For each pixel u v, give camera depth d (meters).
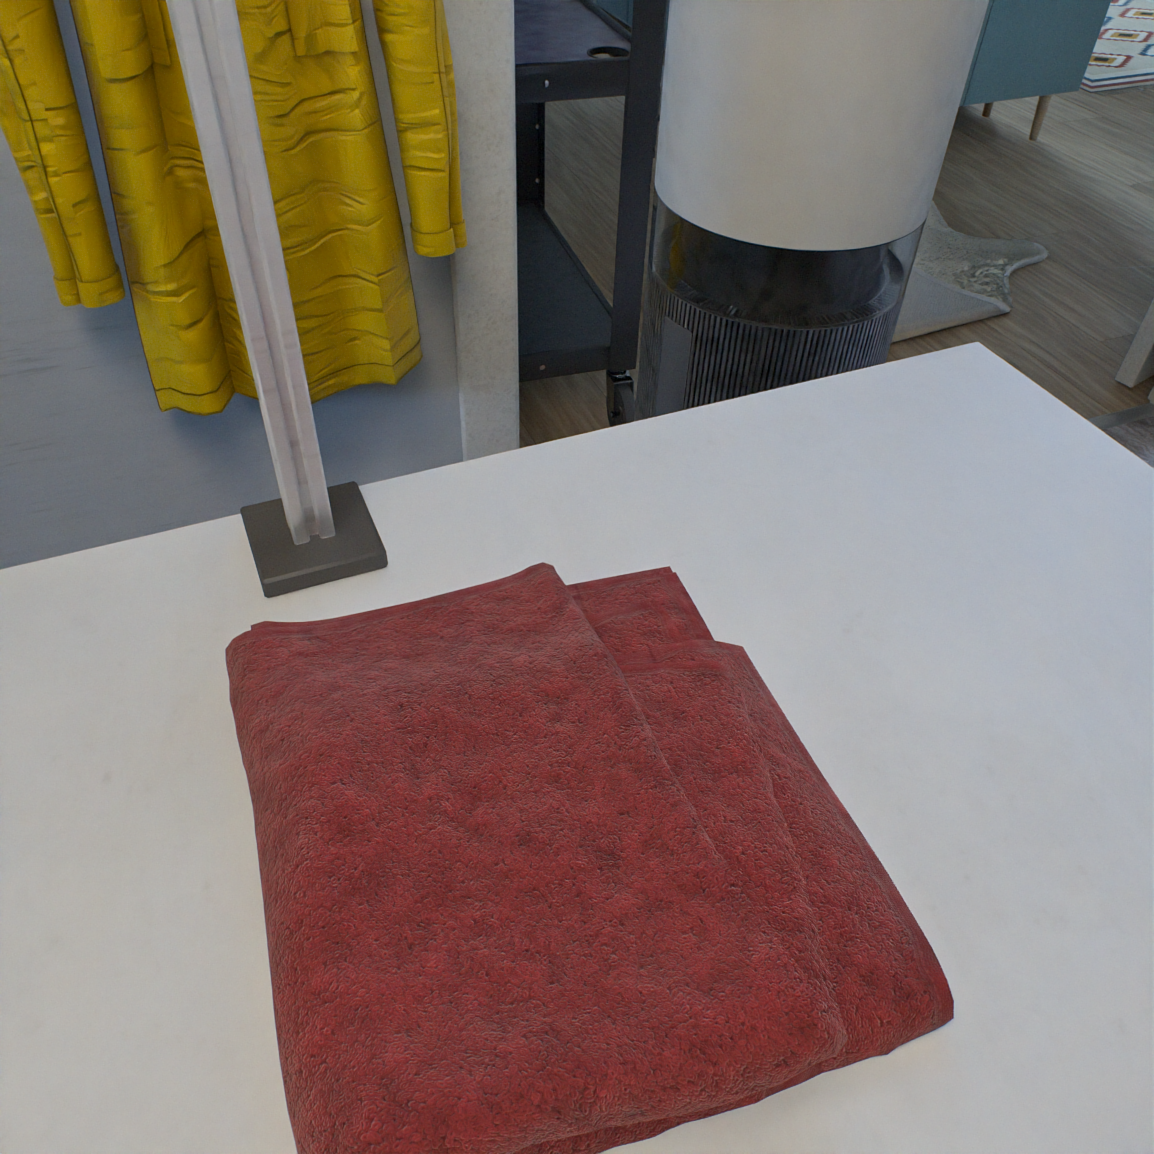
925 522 0.513
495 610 0.432
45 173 0.772
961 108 3.348
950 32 0.681
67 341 0.971
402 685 0.384
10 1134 0.292
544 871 0.325
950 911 0.353
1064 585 0.481
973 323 2.255
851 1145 0.297
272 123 0.808
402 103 0.849
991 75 2.840
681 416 0.578
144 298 0.885
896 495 0.529
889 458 0.553
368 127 0.850
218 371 0.951
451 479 0.528
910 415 0.586
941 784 0.393
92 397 1.018
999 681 0.434
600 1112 0.270
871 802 0.386
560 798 0.346
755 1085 0.281
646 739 0.359
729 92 0.715
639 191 1.561
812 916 0.325
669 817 0.337
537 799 0.345
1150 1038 0.323
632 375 2.050
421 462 1.242
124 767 0.388
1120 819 0.384
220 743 0.398
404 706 0.373
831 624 0.457
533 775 0.353
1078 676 0.438
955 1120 0.303
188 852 0.362
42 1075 0.304
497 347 1.157
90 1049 0.310
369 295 0.954
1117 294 2.382
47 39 0.726
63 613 0.447
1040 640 0.453
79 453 1.053
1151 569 0.491
